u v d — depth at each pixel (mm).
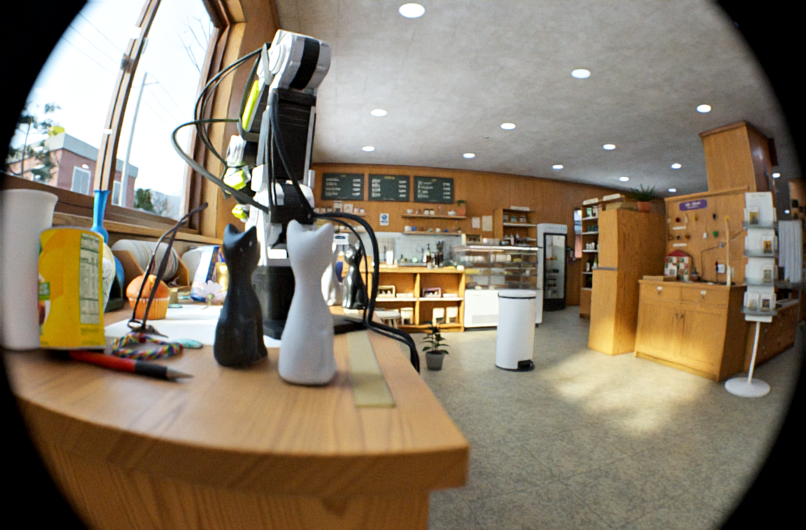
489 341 4418
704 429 1464
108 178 761
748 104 2299
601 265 3652
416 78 3384
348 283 631
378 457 155
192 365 260
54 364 186
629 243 3406
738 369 2169
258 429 167
